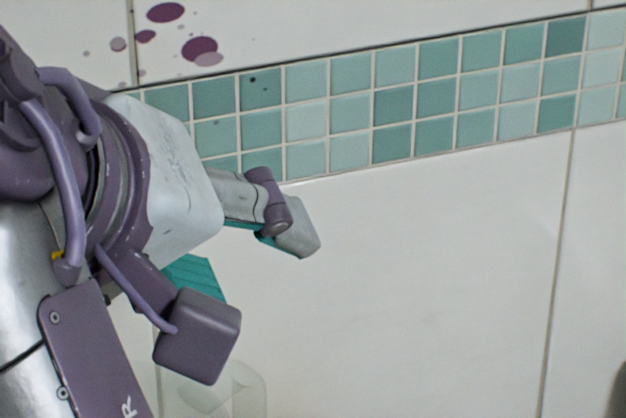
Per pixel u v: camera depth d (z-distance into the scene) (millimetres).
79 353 453
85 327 462
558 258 953
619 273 975
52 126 462
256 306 897
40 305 447
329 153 850
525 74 859
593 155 910
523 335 981
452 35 833
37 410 443
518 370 999
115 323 871
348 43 810
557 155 902
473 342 970
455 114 862
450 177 886
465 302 948
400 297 928
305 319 915
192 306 516
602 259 963
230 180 602
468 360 978
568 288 969
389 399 976
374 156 859
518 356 991
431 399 989
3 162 445
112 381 464
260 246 872
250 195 608
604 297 984
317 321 919
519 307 965
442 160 877
